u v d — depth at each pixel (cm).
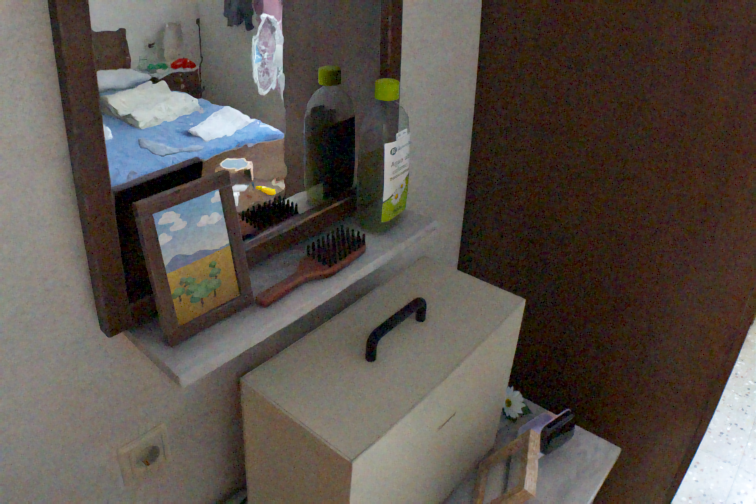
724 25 80.6
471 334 83.3
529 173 114.1
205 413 88.3
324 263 81.8
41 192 62.4
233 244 73.5
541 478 93.2
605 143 100.6
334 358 80.8
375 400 72.9
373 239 89.7
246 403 78.6
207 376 86.5
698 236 90.7
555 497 89.2
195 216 70.6
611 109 98.3
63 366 69.2
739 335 87.7
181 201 68.8
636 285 101.3
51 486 72.0
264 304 74.9
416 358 79.6
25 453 68.2
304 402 73.4
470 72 116.5
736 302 87.2
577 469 93.8
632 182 98.2
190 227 70.2
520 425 105.1
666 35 88.0
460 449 88.5
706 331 92.1
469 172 125.1
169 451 84.0
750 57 78.7
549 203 112.1
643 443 105.3
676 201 92.6
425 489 83.0
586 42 99.0
